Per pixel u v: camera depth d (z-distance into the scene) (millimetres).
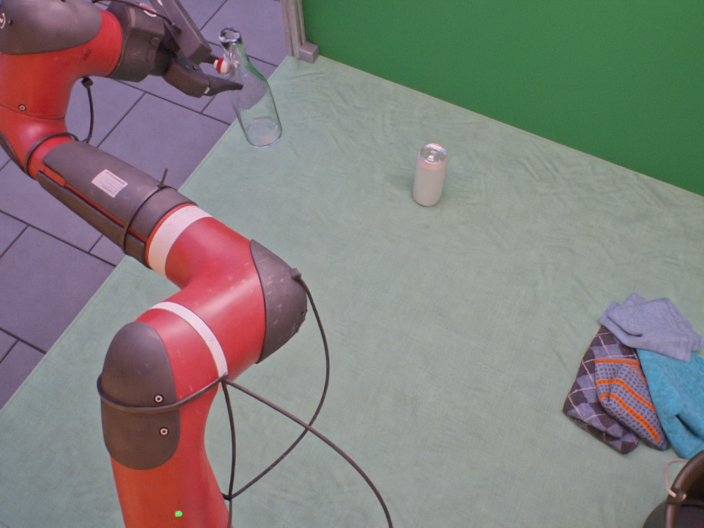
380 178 1452
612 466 1123
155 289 1323
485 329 1260
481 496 1104
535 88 1391
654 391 1119
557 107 1403
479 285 1309
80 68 754
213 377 545
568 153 1474
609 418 1120
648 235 1358
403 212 1404
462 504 1098
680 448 1110
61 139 751
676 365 1174
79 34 725
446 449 1145
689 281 1301
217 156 1496
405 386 1206
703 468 906
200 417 540
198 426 540
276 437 1164
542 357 1228
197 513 564
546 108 1421
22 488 1130
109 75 798
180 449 532
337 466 1135
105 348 1260
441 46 1426
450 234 1372
